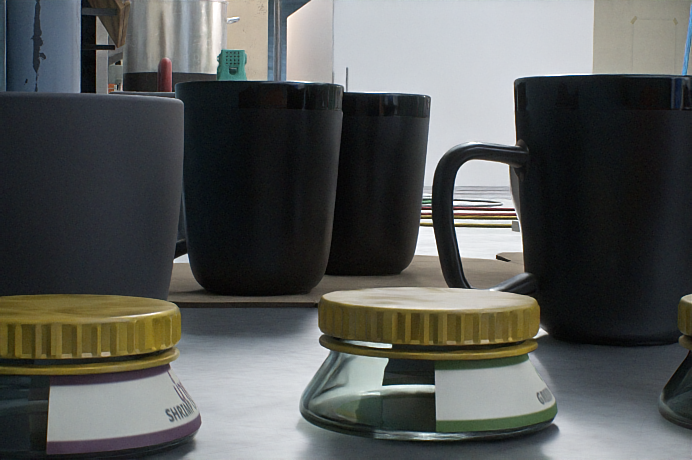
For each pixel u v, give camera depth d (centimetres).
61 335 31.7
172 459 32.6
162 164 42.5
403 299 36.8
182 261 90.6
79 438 31.4
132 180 41.4
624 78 50.6
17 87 215.9
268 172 64.8
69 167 40.2
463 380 34.8
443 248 53.2
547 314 53.5
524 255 54.8
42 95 39.9
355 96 75.6
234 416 37.9
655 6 983.1
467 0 688.3
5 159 39.8
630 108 50.6
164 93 143.9
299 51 793.9
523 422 35.0
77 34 219.1
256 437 35.2
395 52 684.0
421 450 33.9
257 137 64.6
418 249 104.4
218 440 34.8
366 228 76.6
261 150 64.7
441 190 52.9
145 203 42.0
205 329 56.3
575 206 51.8
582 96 51.1
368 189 76.3
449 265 53.2
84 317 32.0
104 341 32.0
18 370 31.6
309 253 66.4
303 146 65.3
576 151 51.5
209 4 401.6
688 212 51.7
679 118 50.9
